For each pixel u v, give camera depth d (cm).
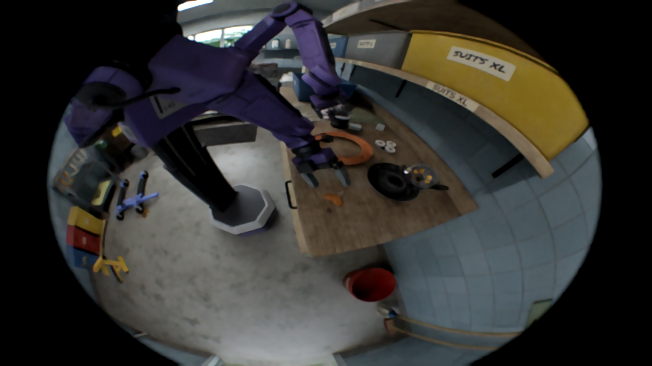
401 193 47.9
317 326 68.0
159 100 17.0
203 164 63.7
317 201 45.3
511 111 9.2
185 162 51.5
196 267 82.9
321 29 17.3
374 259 113.3
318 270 102.3
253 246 106.4
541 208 18.3
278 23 16.2
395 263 96.5
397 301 86.4
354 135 71.4
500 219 34.0
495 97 10.3
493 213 37.2
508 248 27.8
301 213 42.0
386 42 21.6
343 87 84.6
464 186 48.9
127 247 65.9
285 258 104.8
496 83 8.5
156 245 82.0
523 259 19.7
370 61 32.3
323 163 35.1
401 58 23.6
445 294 48.8
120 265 45.4
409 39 16.5
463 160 48.6
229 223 92.1
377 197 49.5
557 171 12.2
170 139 39.4
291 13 11.7
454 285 46.1
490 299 23.2
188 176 56.8
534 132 7.2
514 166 28.2
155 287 54.4
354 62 37.1
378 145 66.3
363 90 101.7
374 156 63.1
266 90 14.2
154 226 92.3
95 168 66.9
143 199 97.1
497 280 26.1
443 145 56.4
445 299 47.1
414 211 48.0
